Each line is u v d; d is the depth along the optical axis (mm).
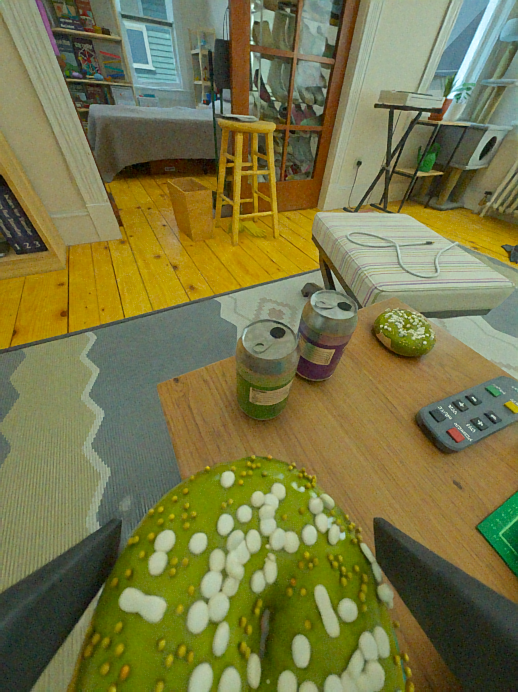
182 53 3805
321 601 67
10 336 930
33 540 523
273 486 82
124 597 58
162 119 2368
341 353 294
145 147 2415
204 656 55
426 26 1640
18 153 1143
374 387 337
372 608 70
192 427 281
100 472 622
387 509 236
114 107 2588
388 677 62
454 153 2152
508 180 2159
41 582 51
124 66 3612
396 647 68
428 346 364
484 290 638
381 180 2355
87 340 934
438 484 255
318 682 60
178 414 291
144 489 601
